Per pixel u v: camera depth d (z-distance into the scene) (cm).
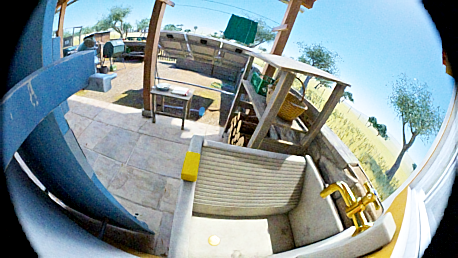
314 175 60.7
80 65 6.2
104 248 17.6
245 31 133.7
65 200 28.3
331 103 61.0
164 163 125.7
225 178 57.7
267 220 65.1
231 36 138.6
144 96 156.5
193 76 381.9
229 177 57.8
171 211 90.0
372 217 24.4
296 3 91.2
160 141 147.0
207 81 375.8
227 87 375.8
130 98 196.2
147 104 164.3
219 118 228.7
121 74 268.7
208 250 44.4
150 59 127.8
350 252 9.2
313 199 55.4
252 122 145.4
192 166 39.8
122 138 127.4
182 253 21.2
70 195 22.6
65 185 17.6
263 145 77.3
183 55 221.7
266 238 55.2
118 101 177.9
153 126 162.6
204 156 56.5
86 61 6.9
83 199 24.1
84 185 18.0
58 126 8.2
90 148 95.2
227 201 56.4
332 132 79.9
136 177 100.7
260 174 61.7
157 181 107.1
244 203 58.4
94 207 28.9
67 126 10.4
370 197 11.8
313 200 55.2
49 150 9.2
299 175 66.8
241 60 214.1
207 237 50.0
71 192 20.7
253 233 56.9
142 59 435.0
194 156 43.3
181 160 136.5
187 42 166.4
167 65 423.7
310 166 65.6
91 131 111.3
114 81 228.9
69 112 108.4
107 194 22.9
